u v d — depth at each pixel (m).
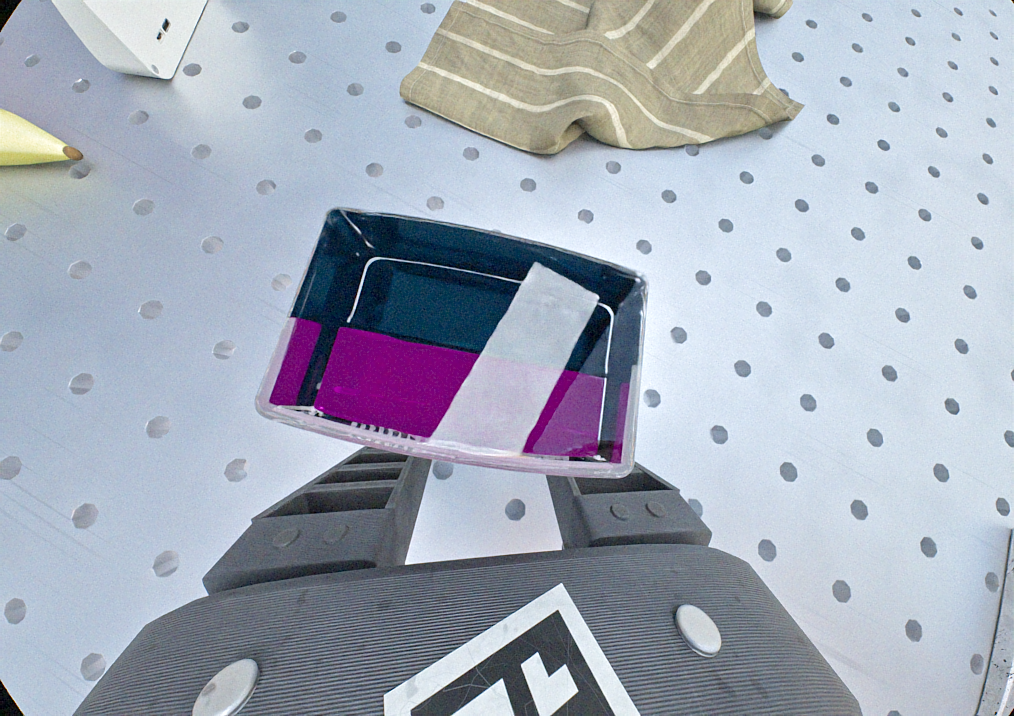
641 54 0.230
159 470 0.151
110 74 0.195
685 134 0.221
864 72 0.261
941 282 0.221
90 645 0.134
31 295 0.162
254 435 0.158
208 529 0.147
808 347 0.199
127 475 0.149
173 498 0.149
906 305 0.213
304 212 0.187
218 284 0.173
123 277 0.169
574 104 0.197
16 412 0.150
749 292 0.204
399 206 0.194
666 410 0.181
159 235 0.176
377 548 0.059
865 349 0.203
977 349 0.211
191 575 0.143
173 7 0.194
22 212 0.171
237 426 0.158
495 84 0.219
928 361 0.205
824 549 0.172
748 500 0.174
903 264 0.221
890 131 0.249
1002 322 0.218
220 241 0.184
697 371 0.189
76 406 0.153
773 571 0.167
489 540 0.157
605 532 0.063
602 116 0.196
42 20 0.199
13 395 0.152
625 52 0.224
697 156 0.225
